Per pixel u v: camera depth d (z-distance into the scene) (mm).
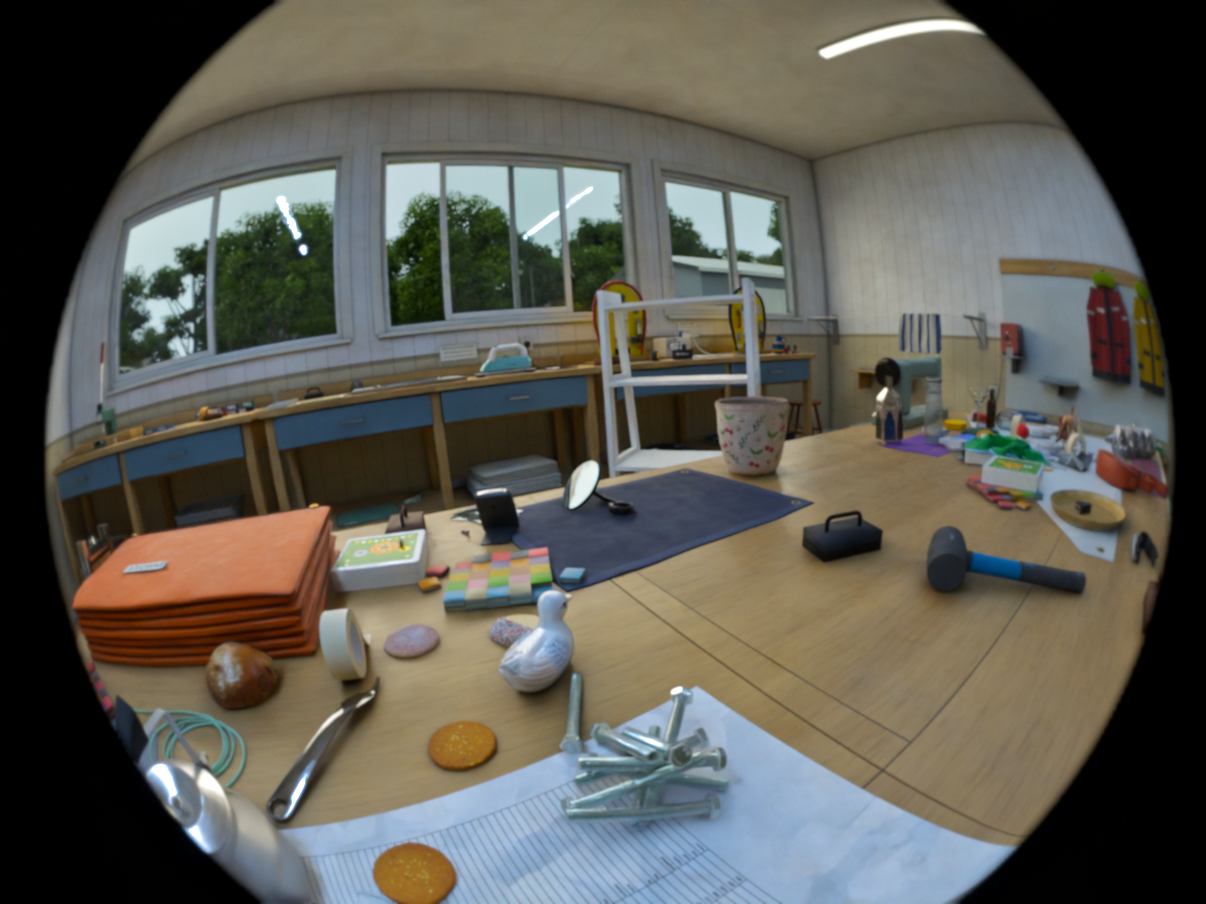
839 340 4369
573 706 440
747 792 324
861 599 600
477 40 1960
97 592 388
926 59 1728
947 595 561
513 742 406
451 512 1127
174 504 2124
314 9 1108
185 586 476
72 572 1279
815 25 1753
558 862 268
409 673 513
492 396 2437
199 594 463
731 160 3619
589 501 1146
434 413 2327
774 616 594
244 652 431
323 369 2516
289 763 336
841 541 723
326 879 209
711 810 297
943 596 561
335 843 253
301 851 230
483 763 375
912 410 1911
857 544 730
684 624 601
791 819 286
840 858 233
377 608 669
